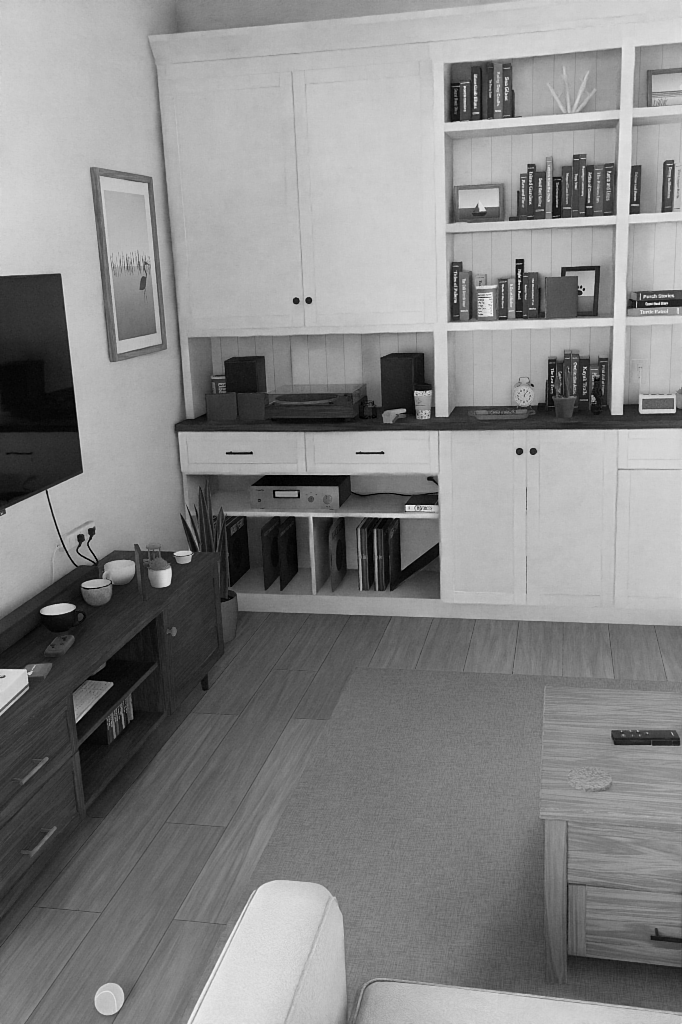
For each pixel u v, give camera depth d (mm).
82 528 3821
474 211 4549
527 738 3573
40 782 2683
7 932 2668
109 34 4080
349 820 3102
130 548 4310
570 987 2375
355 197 4450
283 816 3140
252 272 4626
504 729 3646
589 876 2309
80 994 2431
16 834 2582
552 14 4097
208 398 4757
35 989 2455
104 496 4061
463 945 2529
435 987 1769
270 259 4594
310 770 3413
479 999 1734
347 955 2510
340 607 4897
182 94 4494
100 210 3945
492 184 4537
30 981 2483
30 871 2642
